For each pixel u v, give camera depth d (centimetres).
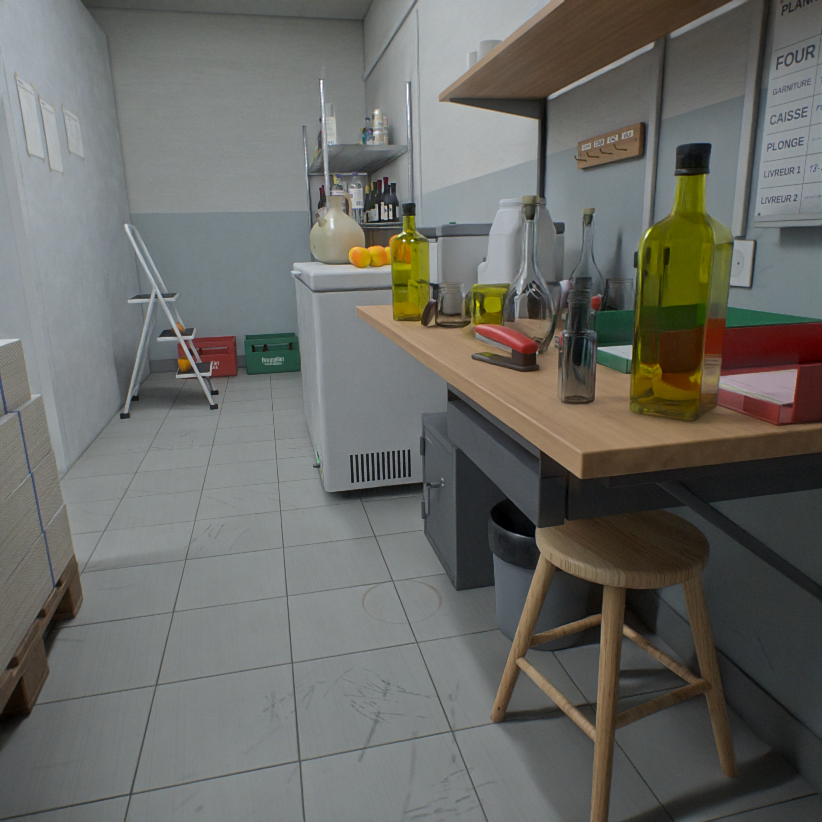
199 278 491.7
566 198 186.5
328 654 153.3
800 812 108.5
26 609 140.8
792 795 111.8
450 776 117.6
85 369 325.2
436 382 238.2
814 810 108.8
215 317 501.3
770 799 111.1
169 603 176.9
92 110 384.1
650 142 142.8
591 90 168.1
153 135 461.5
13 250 257.9
